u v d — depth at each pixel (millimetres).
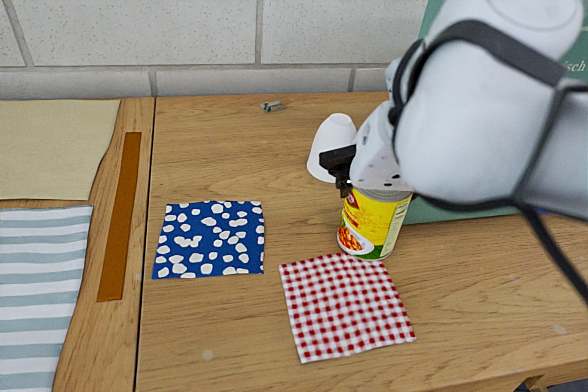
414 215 553
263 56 803
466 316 469
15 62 717
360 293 479
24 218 527
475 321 465
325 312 456
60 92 768
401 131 224
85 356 399
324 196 611
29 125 688
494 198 205
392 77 338
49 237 505
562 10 219
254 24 759
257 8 744
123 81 779
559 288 512
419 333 448
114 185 592
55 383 378
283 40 791
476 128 190
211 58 784
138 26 720
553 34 215
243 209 574
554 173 195
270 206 584
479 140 191
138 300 452
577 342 455
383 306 467
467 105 192
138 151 657
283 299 467
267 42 787
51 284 454
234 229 539
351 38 816
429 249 545
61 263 478
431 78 217
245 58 798
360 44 828
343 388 395
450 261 532
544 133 179
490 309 479
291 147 702
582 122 191
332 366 411
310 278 490
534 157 181
